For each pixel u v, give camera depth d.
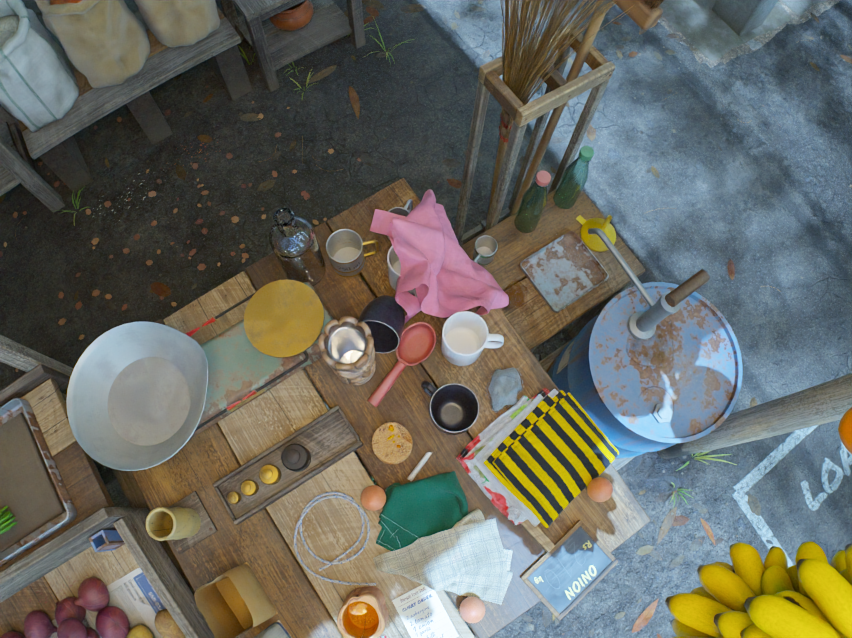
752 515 1.843
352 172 2.204
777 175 2.246
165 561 1.055
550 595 1.016
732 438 1.432
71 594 1.028
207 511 1.057
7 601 1.006
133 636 0.991
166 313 2.027
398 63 2.365
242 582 0.931
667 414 1.181
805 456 1.903
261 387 1.022
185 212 2.146
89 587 0.984
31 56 1.619
